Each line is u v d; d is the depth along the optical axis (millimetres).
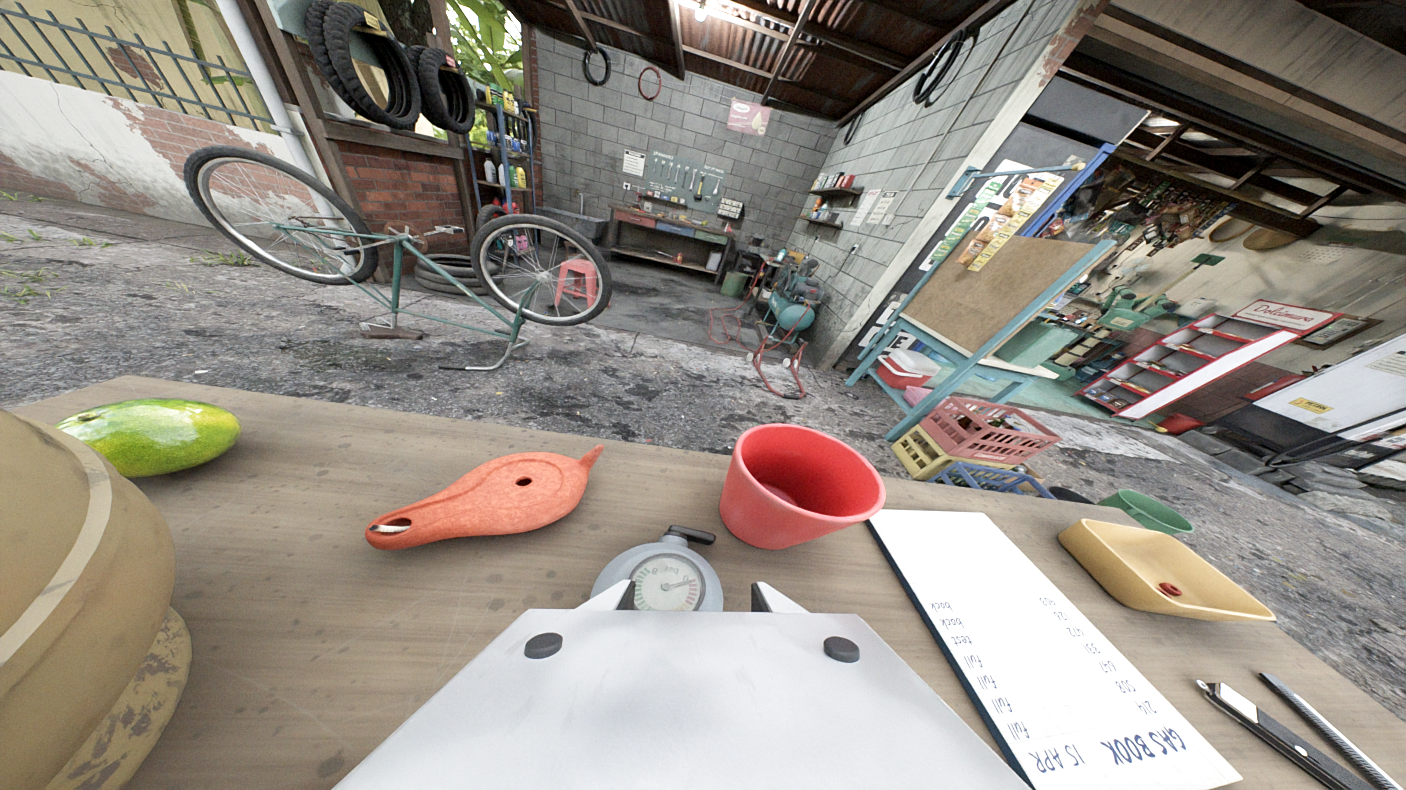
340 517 213
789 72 3175
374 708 148
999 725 188
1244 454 3040
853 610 235
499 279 2698
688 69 3597
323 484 229
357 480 237
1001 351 1664
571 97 3768
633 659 56
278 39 1559
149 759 125
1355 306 3124
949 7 2007
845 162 3500
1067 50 1489
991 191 1645
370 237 1466
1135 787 178
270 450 242
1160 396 3327
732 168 4249
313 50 1626
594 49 3423
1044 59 1509
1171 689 237
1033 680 214
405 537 187
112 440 180
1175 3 1448
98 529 92
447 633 175
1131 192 4497
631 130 3978
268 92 1633
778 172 4276
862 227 2722
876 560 277
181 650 147
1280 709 243
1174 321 4232
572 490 240
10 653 71
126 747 121
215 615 162
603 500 268
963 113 1901
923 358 2297
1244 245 3819
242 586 173
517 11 3126
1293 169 3445
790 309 2758
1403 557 2288
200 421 204
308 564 188
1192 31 1507
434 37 2293
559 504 228
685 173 4275
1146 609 282
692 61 3409
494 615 187
